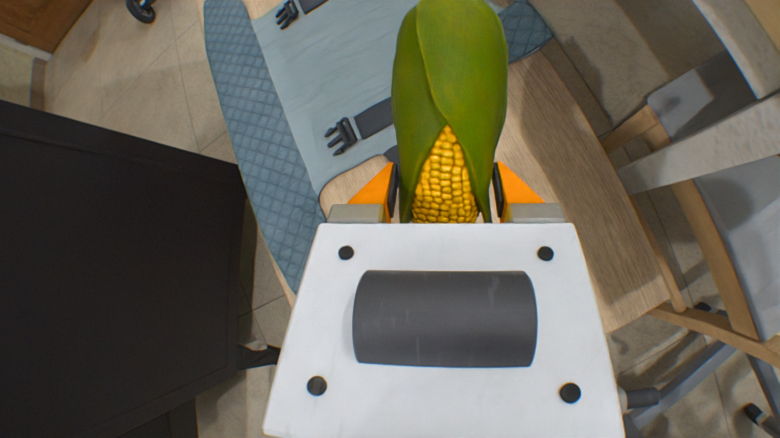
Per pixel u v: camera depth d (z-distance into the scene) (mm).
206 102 1083
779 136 157
